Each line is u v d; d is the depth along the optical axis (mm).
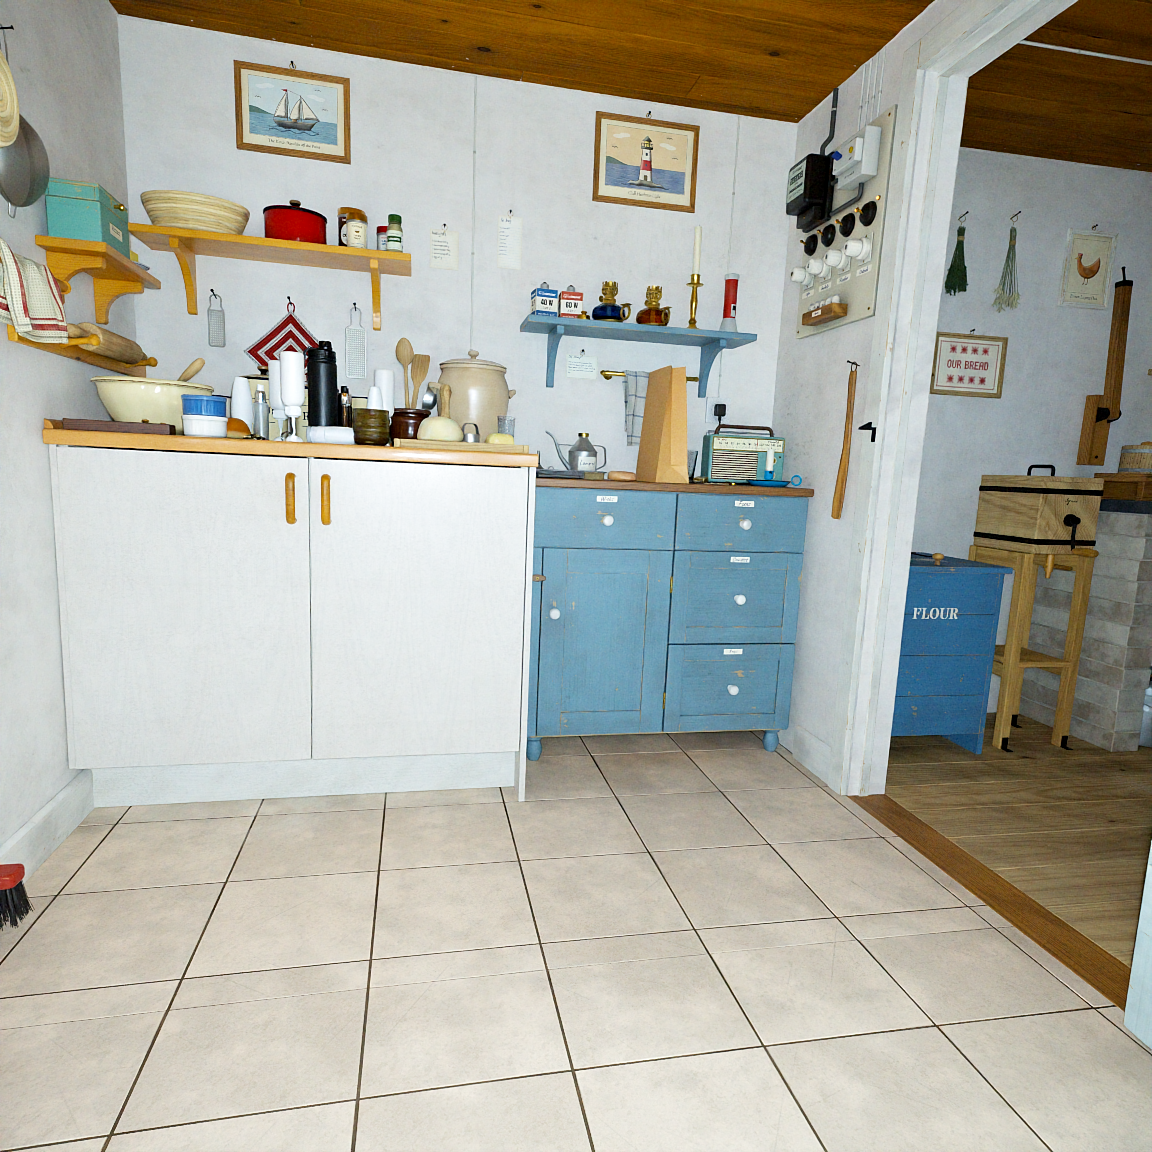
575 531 2166
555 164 2334
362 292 2277
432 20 1986
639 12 1911
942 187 1915
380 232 2193
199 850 1702
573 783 2142
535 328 2316
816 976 1365
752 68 2146
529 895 1577
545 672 2214
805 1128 1051
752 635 2335
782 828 1927
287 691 1835
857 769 2138
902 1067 1168
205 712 1803
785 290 2532
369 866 1662
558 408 2455
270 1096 1065
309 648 1829
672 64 2141
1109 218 2756
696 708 2343
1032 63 2078
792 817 1992
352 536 1809
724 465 2422
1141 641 2569
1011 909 1613
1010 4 1601
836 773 2158
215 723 1812
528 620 1933
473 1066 1129
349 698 1868
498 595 1905
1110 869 1807
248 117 2137
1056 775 2377
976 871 1762
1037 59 2058
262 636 1802
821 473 2293
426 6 1928
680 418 2226
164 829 1789
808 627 2360
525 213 2338
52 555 1680
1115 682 2598
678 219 2437
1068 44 1987
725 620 2316
